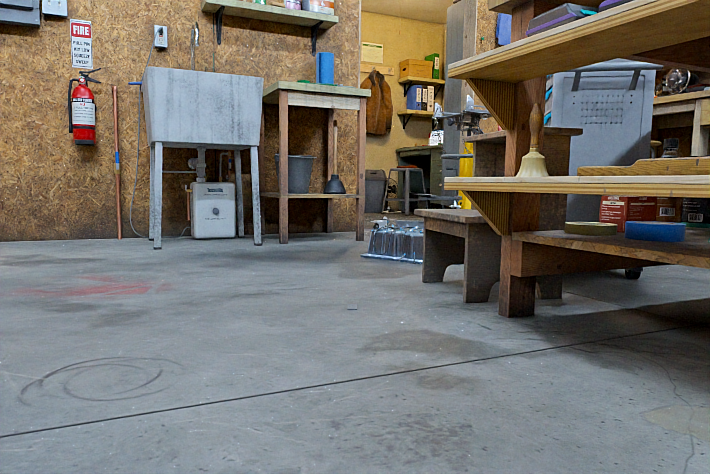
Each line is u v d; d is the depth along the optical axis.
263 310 1.349
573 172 1.851
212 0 2.868
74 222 2.848
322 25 3.250
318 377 0.891
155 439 0.670
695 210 1.408
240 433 0.689
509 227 1.287
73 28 2.751
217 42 3.061
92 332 1.135
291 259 2.243
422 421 0.731
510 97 1.248
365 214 5.536
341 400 0.798
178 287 1.625
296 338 1.111
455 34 4.286
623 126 1.804
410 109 6.173
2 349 1.014
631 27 0.801
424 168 6.396
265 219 3.294
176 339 1.093
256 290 1.596
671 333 1.188
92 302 1.412
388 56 6.103
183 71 2.443
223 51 3.083
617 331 1.198
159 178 2.480
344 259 2.264
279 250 2.533
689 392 0.847
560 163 1.488
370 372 0.918
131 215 2.965
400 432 0.698
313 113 3.355
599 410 0.775
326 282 1.739
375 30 6.000
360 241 2.972
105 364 0.940
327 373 0.910
